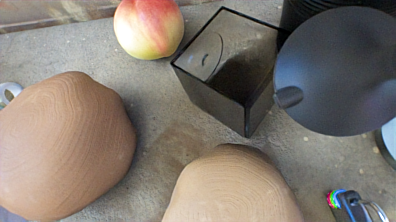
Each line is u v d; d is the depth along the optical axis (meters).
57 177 0.148
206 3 0.306
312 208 0.175
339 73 0.054
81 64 0.300
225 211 0.127
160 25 0.216
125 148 0.192
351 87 0.053
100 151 0.169
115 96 0.196
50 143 0.150
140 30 0.218
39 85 0.179
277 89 0.072
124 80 0.272
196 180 0.139
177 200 0.137
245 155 0.147
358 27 0.059
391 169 0.176
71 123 0.157
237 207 0.126
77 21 0.375
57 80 0.178
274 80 0.073
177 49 0.278
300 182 0.185
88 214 0.207
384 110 0.062
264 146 0.204
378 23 0.060
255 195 0.128
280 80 0.071
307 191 0.181
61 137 0.152
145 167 0.217
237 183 0.132
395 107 0.062
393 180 0.173
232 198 0.129
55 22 0.373
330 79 0.057
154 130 0.233
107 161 0.175
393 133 0.157
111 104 0.185
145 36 0.221
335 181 0.180
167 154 0.218
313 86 0.062
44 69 0.310
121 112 0.198
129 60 0.285
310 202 0.177
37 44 0.338
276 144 0.202
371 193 0.172
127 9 0.219
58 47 0.325
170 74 0.262
